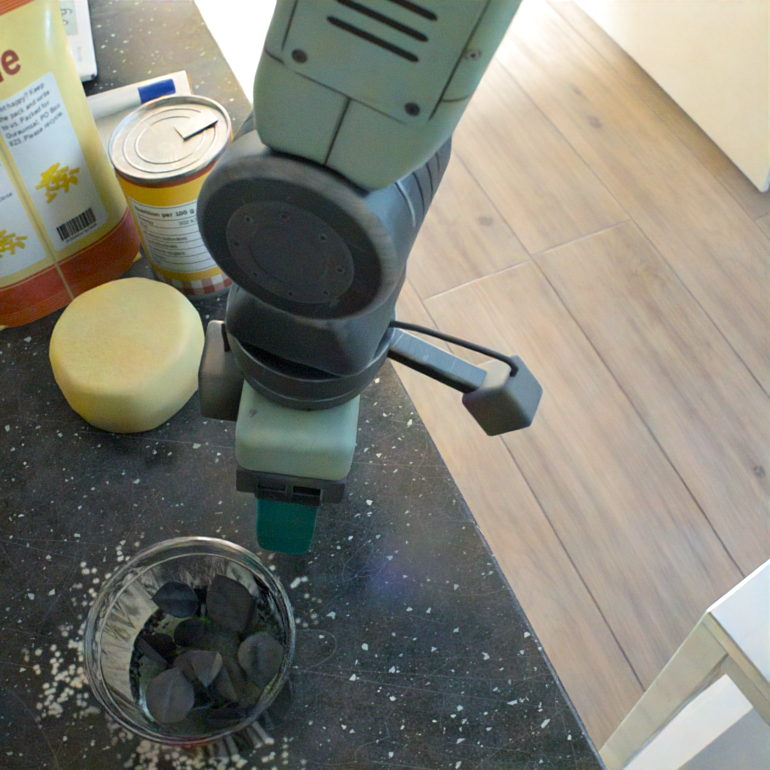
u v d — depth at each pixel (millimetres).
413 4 211
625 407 1598
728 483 1502
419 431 537
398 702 450
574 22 2237
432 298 1756
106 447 543
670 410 1589
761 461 1521
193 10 795
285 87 246
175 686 408
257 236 288
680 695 593
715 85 1878
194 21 785
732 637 492
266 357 362
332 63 233
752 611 499
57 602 489
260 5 2353
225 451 537
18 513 521
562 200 1882
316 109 249
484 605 476
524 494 1517
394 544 499
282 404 376
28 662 470
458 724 442
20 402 565
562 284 1758
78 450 543
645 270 1767
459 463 1557
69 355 526
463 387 380
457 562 491
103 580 495
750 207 1850
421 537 500
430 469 523
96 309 544
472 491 1527
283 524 447
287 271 297
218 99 718
